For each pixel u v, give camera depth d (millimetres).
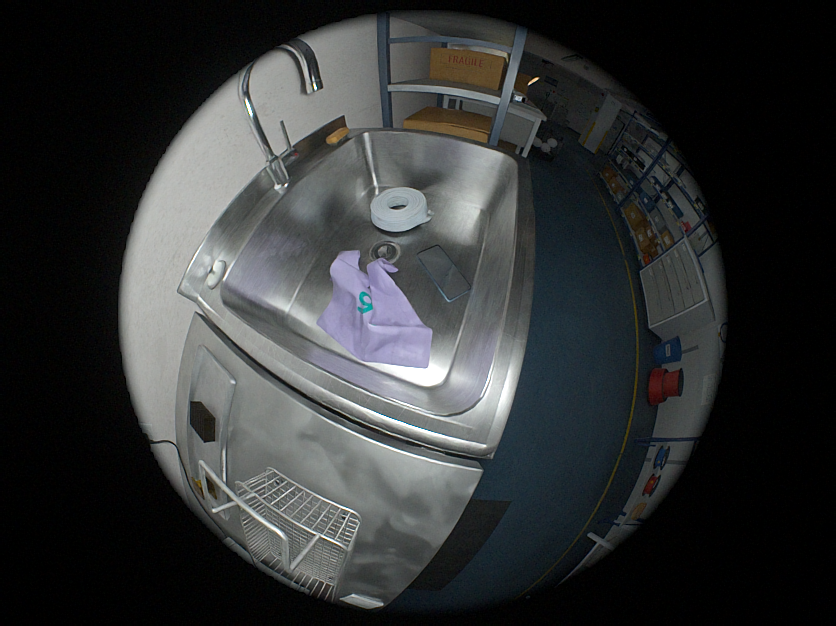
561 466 811
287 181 316
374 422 186
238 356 202
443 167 496
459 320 461
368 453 176
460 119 598
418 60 412
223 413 152
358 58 212
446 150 437
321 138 372
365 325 371
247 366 197
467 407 201
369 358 415
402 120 720
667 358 840
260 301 350
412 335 406
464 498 159
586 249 1394
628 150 1091
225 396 161
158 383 106
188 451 102
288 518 80
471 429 188
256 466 148
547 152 1904
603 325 1146
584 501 654
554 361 1053
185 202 121
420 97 706
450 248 528
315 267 497
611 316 1176
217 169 157
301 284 478
